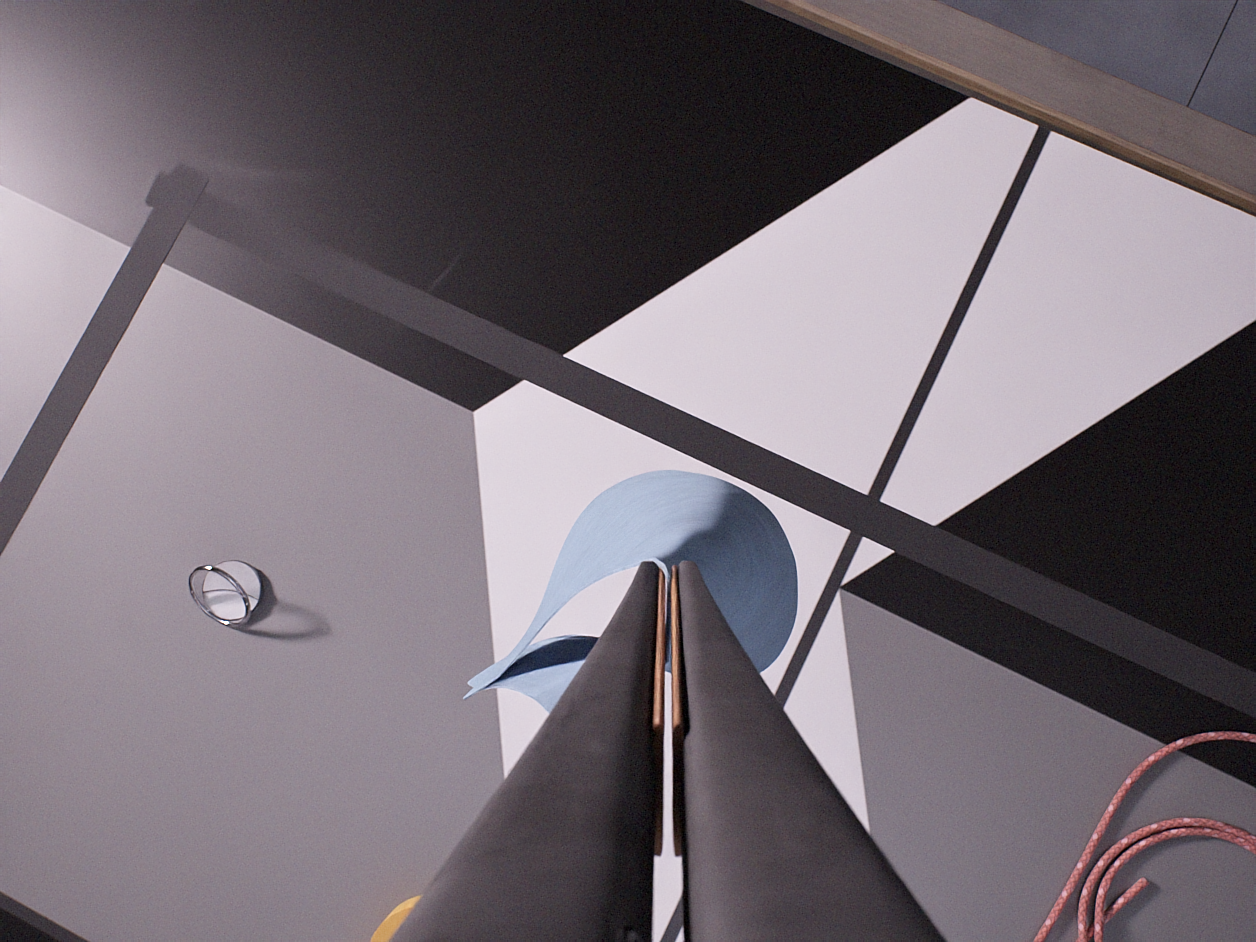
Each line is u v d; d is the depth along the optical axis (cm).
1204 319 64.1
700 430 65.2
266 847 63.7
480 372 66.5
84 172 69.7
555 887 8.3
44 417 67.8
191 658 65.4
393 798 63.6
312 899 63.2
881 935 7.7
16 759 65.3
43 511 67.1
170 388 67.6
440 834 63.2
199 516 66.4
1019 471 63.7
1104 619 62.4
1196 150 96.8
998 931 60.7
